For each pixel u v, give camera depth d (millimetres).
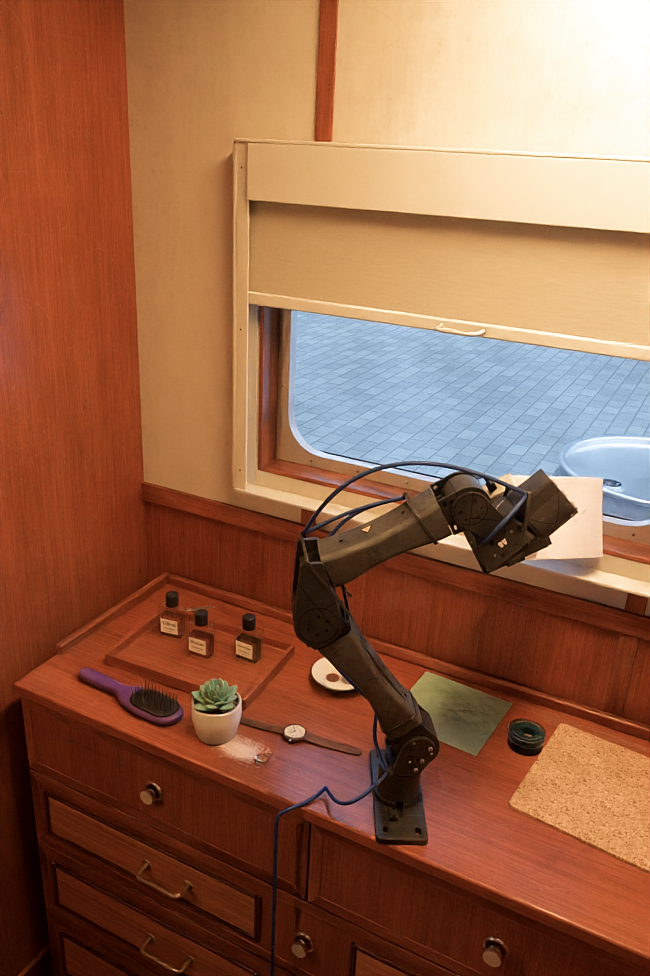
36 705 1485
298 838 1275
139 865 1491
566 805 1258
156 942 1546
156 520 1827
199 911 1448
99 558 1728
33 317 1428
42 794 1572
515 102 1212
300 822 1261
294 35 1333
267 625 1696
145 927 1547
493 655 1534
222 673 1529
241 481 1629
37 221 1391
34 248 1397
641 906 1100
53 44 1342
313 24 1313
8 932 1727
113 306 1601
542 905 1095
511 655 1516
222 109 1434
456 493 1045
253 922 1390
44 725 1496
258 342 1553
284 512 1654
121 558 1794
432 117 1274
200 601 1772
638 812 1251
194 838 1396
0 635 1522
